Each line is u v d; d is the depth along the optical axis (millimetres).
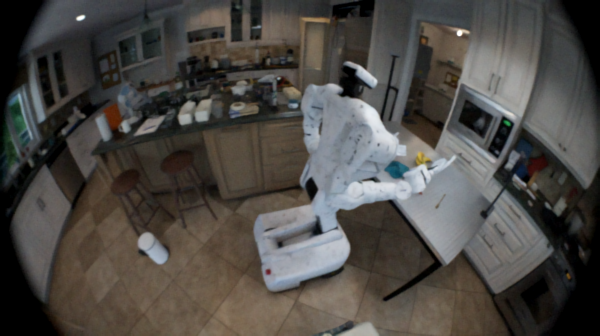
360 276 1260
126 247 1134
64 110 1246
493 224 951
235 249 1405
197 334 753
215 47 3098
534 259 461
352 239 1554
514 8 377
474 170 1172
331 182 672
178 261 1204
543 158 678
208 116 1313
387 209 1839
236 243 1454
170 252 1251
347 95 652
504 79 738
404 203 898
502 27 571
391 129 1611
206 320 864
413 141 1462
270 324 929
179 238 1387
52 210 686
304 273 969
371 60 2139
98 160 965
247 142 1479
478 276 1029
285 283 990
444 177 1081
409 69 2289
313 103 851
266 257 1037
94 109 1852
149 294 876
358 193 722
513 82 665
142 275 985
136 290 851
